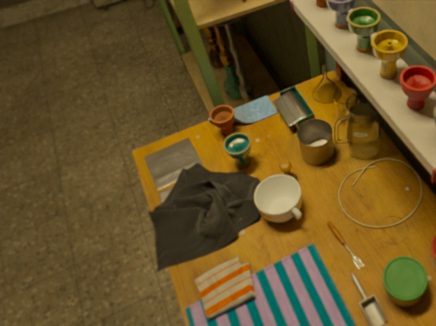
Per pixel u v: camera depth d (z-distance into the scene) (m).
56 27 3.110
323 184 1.284
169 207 1.229
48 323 1.806
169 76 2.762
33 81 2.751
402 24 1.079
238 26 2.824
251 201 1.211
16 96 2.667
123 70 2.805
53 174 2.289
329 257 1.139
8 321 1.813
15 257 1.994
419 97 0.933
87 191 2.218
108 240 2.042
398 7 1.064
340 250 1.151
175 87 2.697
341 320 1.033
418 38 1.039
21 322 1.810
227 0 1.416
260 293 1.077
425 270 1.049
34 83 2.739
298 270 1.113
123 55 2.901
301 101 1.454
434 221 1.202
